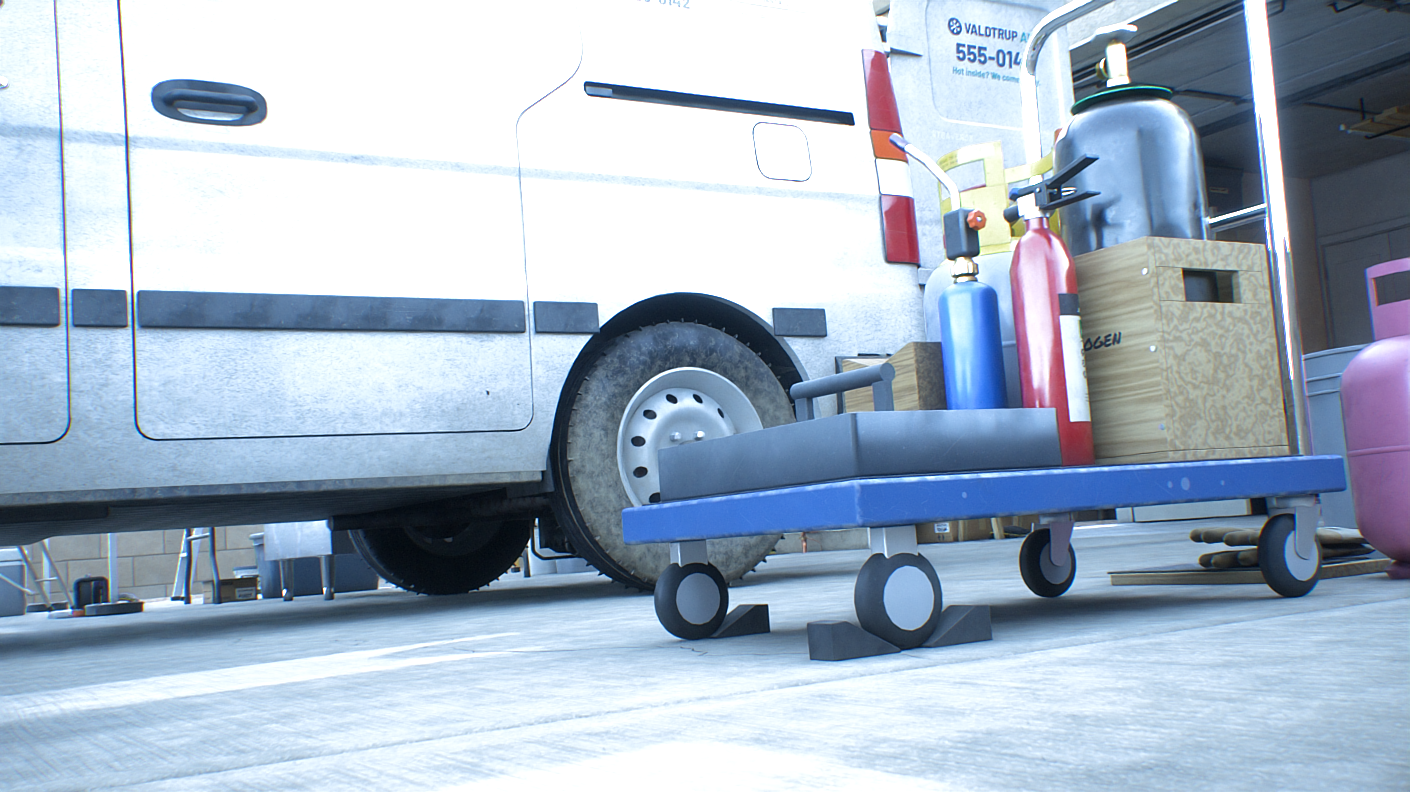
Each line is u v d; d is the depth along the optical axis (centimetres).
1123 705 85.8
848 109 363.1
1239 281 166.6
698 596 167.7
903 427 138.2
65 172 260.2
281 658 193.9
